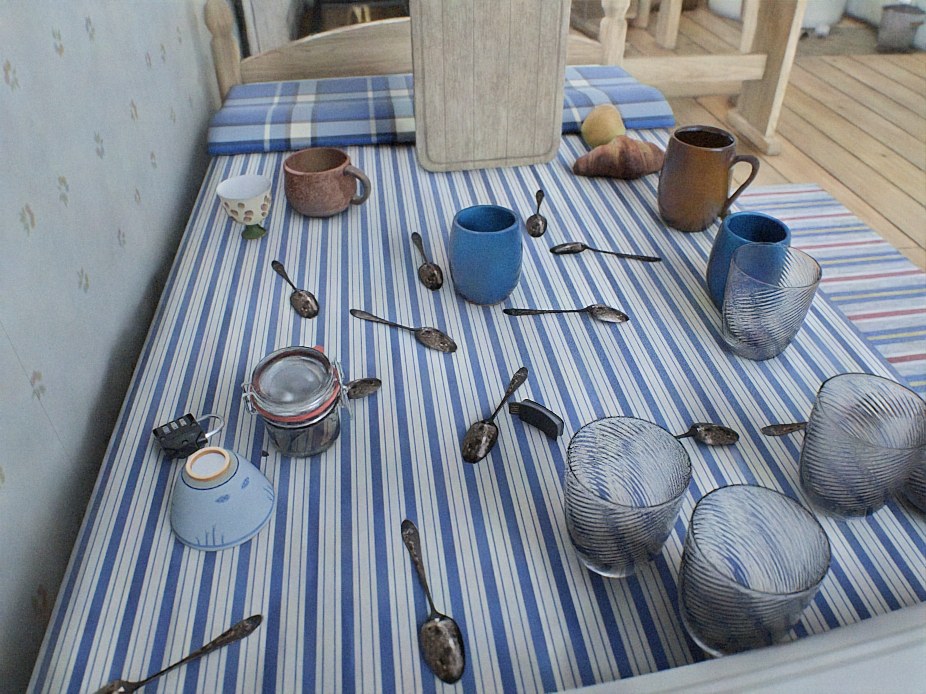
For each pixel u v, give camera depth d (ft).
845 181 6.878
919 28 10.672
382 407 2.175
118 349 2.871
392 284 2.716
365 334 2.468
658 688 1.157
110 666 1.517
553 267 2.802
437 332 2.412
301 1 12.159
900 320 5.008
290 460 2.004
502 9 3.080
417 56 3.145
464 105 3.320
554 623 1.601
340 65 4.820
